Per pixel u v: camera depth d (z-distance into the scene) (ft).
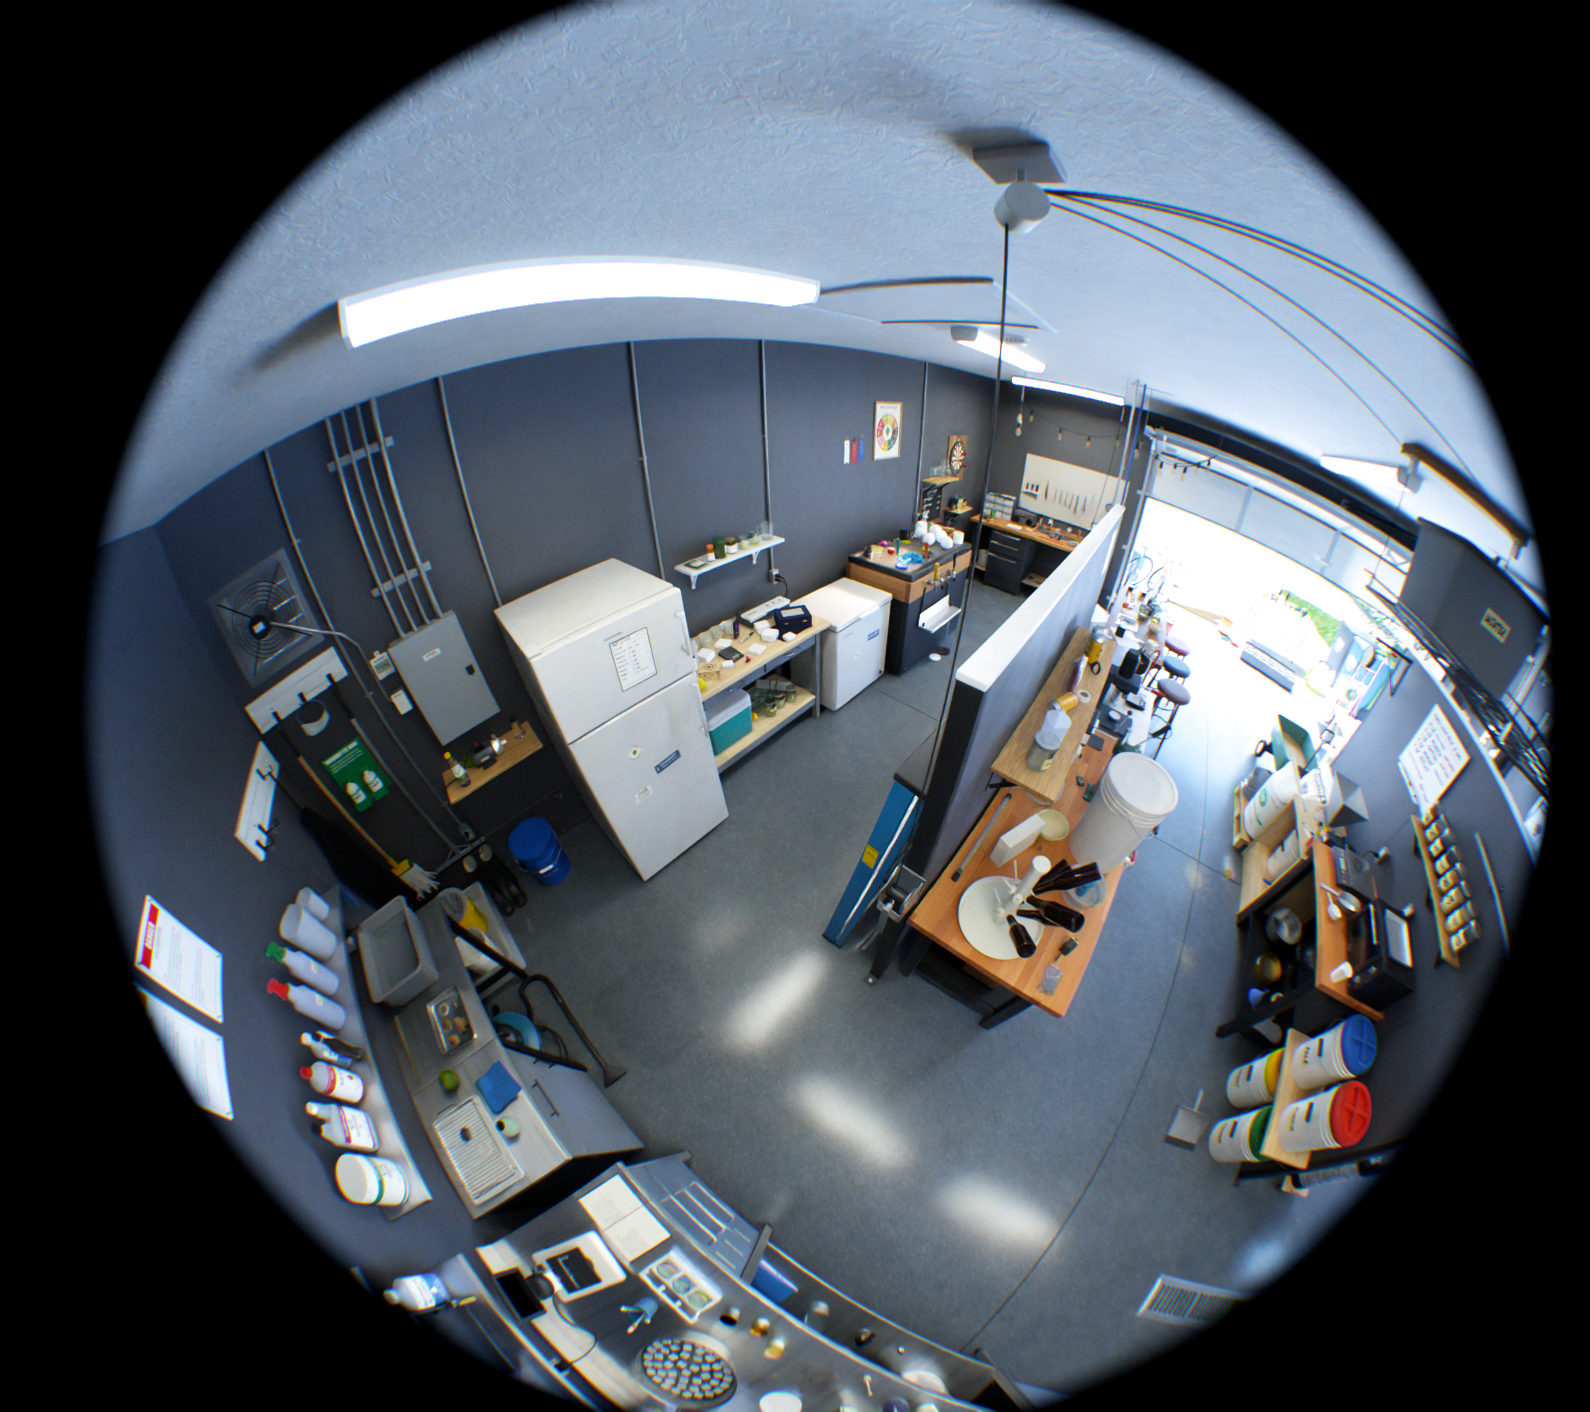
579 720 5.501
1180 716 11.845
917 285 2.937
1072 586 4.313
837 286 3.280
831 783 10.211
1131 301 2.053
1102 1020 5.562
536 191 0.819
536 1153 2.358
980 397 14.664
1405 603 1.620
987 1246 2.885
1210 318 1.669
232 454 1.421
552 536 6.237
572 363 4.985
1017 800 6.084
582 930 7.145
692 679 6.864
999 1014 5.200
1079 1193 3.255
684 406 6.863
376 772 5.000
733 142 0.814
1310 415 2.504
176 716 1.347
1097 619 14.430
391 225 0.532
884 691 12.878
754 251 2.200
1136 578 19.962
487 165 0.510
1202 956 6.001
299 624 3.549
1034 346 5.396
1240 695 12.736
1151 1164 3.244
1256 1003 4.380
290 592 3.280
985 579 18.807
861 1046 5.769
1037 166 0.746
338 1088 1.307
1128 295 1.953
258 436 1.588
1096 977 6.223
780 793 9.982
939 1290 2.386
